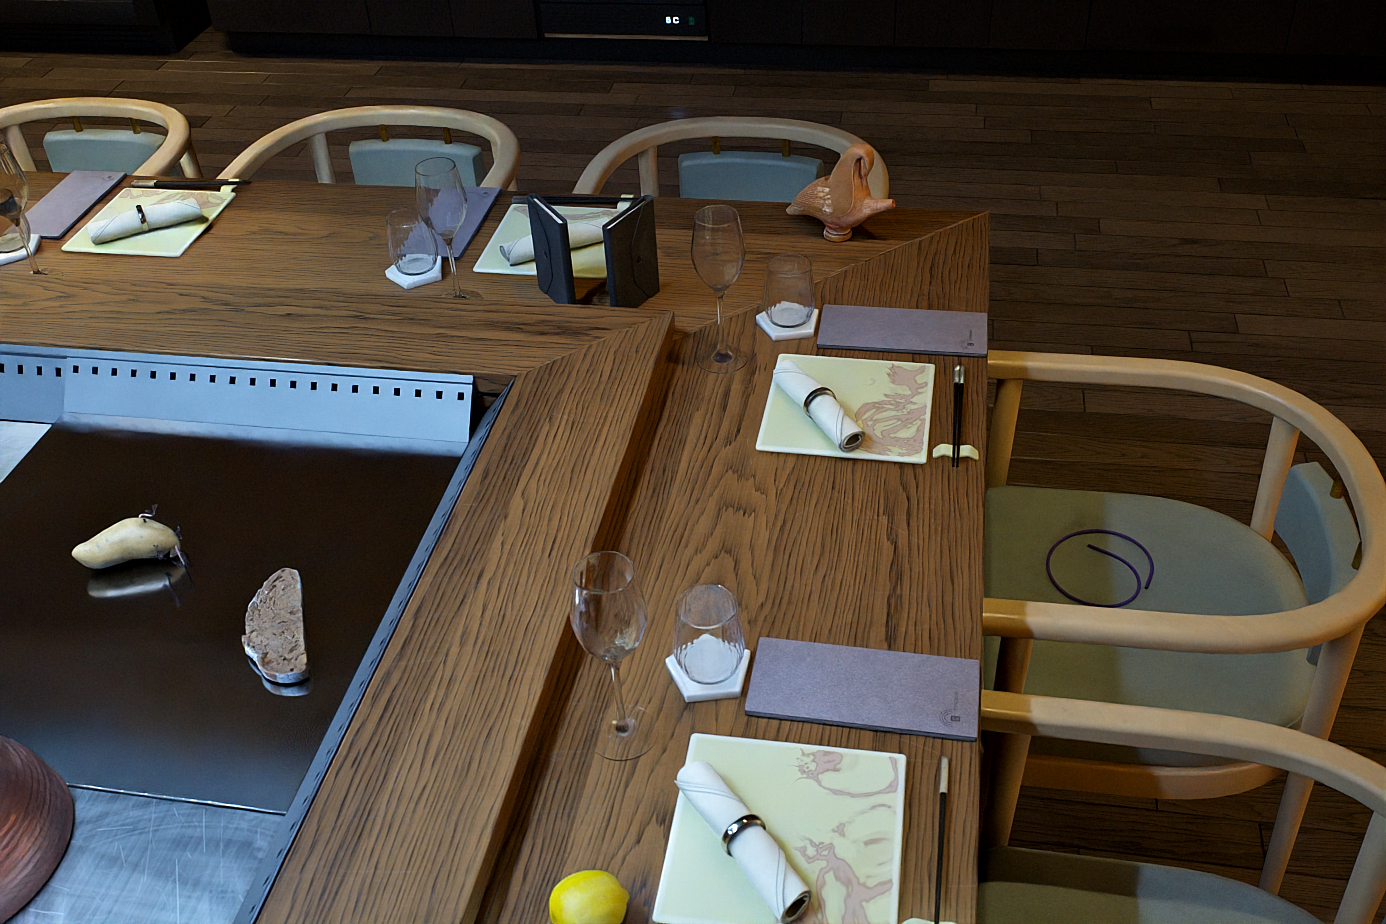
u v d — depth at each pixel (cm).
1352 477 177.4
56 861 132.7
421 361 185.6
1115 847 212.8
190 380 192.0
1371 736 227.0
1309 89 423.4
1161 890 156.0
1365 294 331.4
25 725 147.5
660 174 400.5
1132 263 348.1
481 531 157.3
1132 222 364.4
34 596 163.6
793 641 146.5
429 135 430.0
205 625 158.2
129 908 128.9
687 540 161.0
